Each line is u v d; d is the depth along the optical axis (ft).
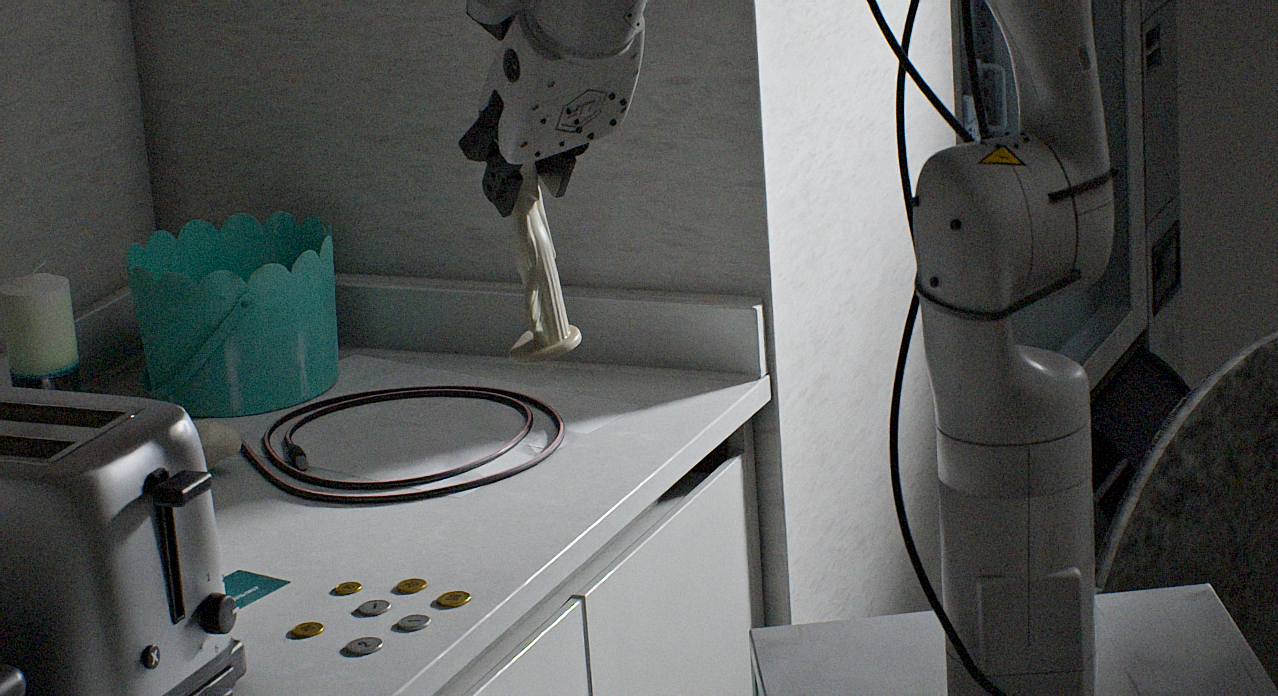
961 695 5.845
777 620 8.642
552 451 7.903
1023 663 5.746
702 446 8.003
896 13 9.181
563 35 6.296
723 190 8.330
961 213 5.516
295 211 8.937
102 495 6.080
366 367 8.756
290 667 6.691
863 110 8.958
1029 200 5.518
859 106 8.925
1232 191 15.057
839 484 8.935
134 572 6.160
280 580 7.191
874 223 9.097
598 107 6.557
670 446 7.905
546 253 6.847
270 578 7.208
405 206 8.773
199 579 6.380
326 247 8.487
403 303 8.799
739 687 8.505
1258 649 9.274
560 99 6.439
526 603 7.076
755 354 8.364
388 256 8.846
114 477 6.114
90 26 8.800
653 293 8.509
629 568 7.766
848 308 8.928
